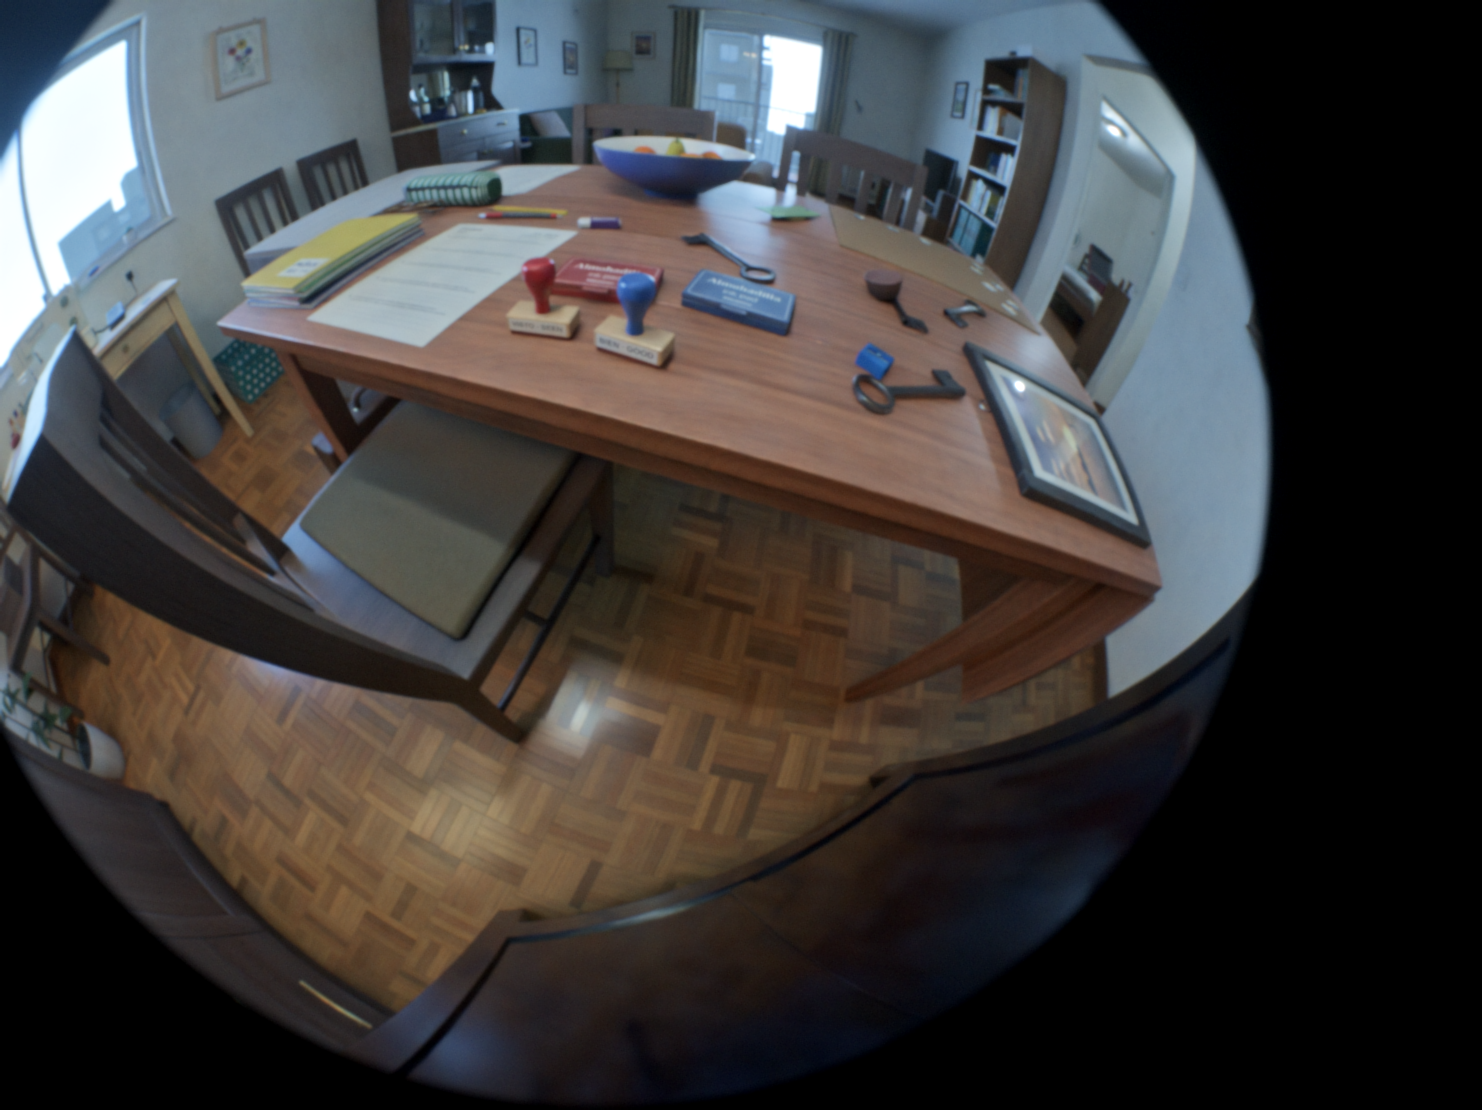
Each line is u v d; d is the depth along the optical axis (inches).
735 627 34.79
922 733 24.91
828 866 12.43
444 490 22.15
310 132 53.81
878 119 123.13
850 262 19.14
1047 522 7.67
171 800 13.79
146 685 22.51
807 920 7.82
